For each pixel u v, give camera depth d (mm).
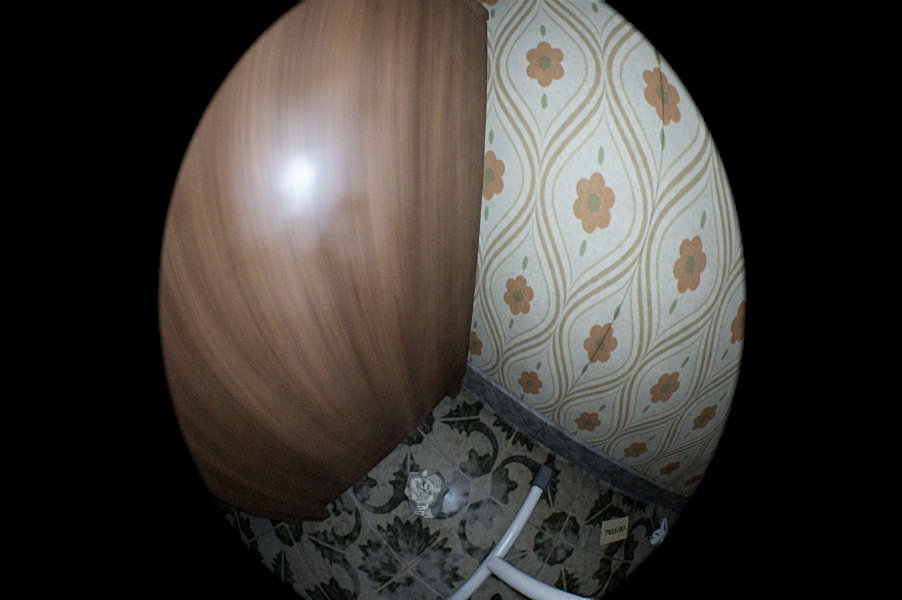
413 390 233
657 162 66
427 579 114
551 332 227
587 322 184
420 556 150
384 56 59
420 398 257
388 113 85
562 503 201
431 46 73
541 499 219
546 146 144
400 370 195
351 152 81
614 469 180
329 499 153
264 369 73
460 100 119
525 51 95
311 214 78
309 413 111
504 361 315
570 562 97
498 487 252
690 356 76
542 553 133
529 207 188
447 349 267
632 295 132
